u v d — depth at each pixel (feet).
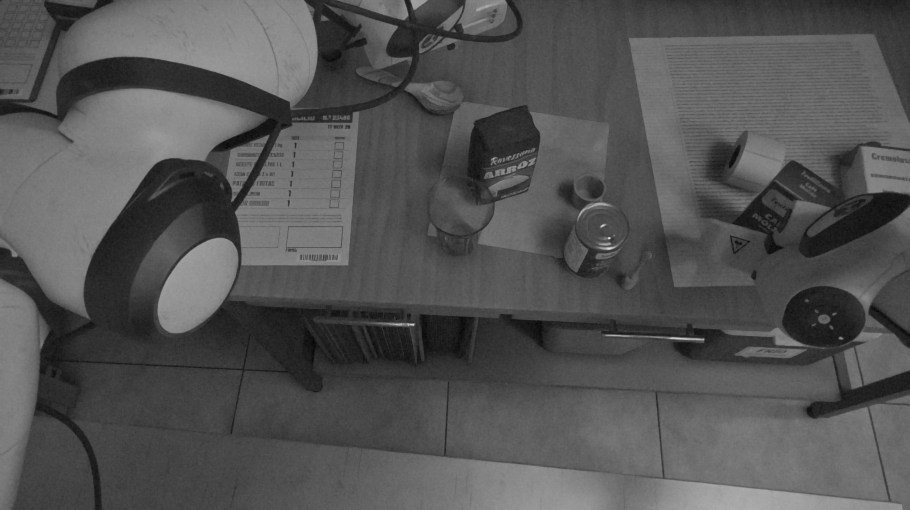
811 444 5.597
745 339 4.645
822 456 5.555
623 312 2.989
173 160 1.251
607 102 3.503
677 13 3.781
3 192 1.182
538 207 3.219
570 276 3.064
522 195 3.248
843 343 2.010
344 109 1.579
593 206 2.827
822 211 2.363
